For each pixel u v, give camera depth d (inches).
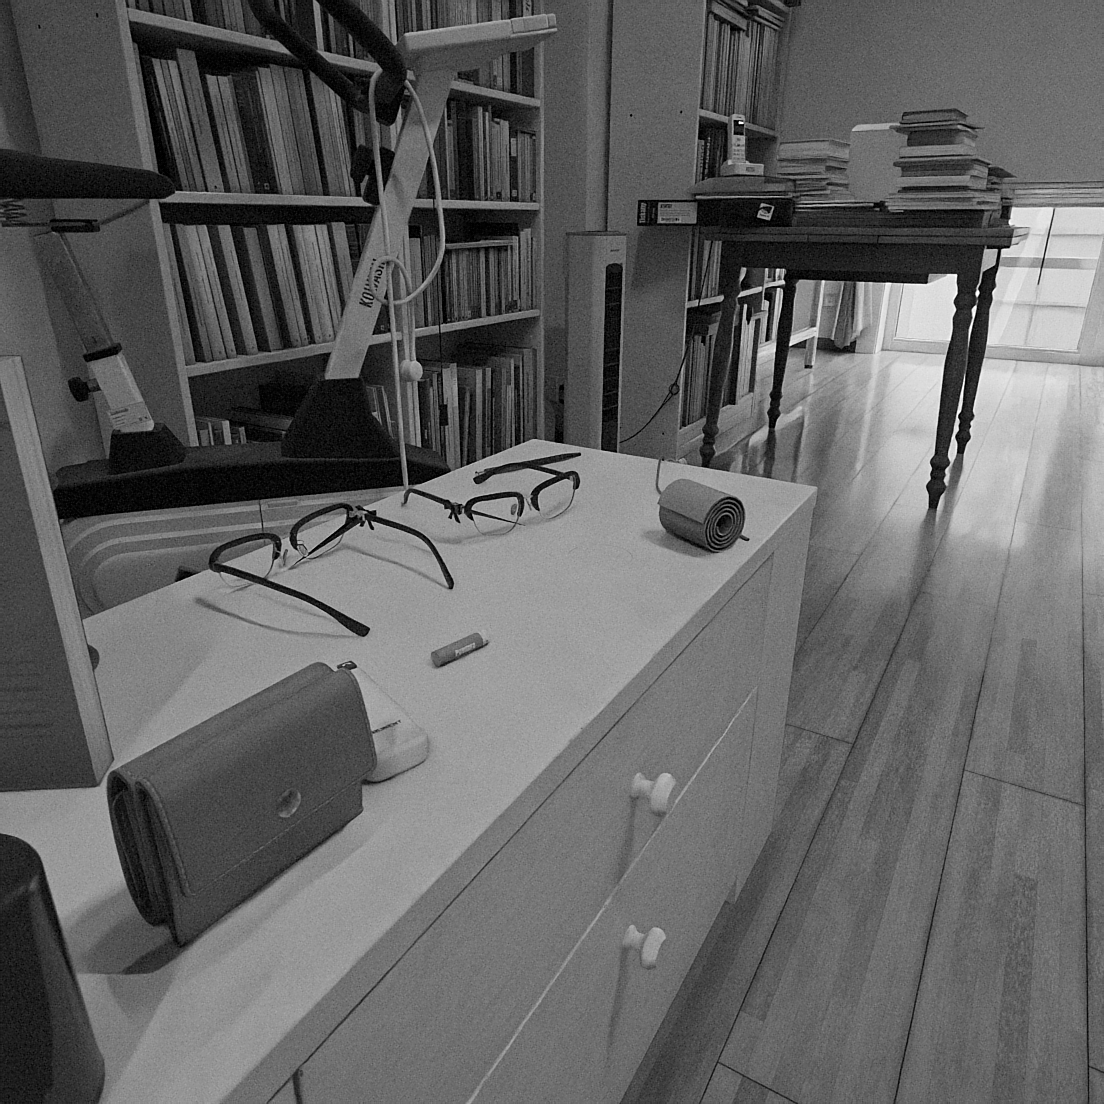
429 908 14.29
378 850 14.90
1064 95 99.66
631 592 25.23
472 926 15.97
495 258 84.91
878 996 33.36
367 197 49.99
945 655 59.50
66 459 62.16
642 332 103.06
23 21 52.42
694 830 29.05
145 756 12.40
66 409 61.42
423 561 27.45
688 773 26.95
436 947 14.92
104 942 12.99
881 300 188.12
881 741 49.67
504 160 83.03
